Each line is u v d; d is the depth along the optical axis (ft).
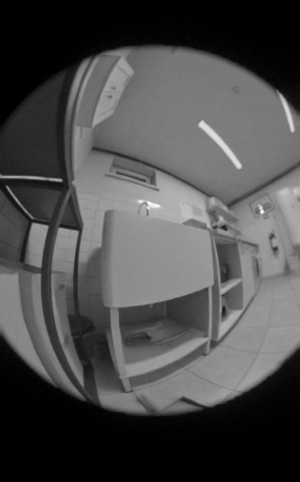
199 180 6.319
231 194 7.421
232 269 2.885
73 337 0.877
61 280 0.934
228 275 2.961
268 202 5.206
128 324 2.094
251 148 3.232
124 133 3.363
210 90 1.229
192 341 1.242
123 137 3.547
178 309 2.508
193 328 1.869
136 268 1.078
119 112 2.373
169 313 2.780
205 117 2.513
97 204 3.028
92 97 0.634
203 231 1.896
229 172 5.314
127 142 3.827
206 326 1.395
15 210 0.629
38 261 1.374
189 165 5.231
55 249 1.994
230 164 4.712
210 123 2.733
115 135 3.379
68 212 1.111
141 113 2.554
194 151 4.328
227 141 3.381
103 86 0.490
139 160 4.698
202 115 2.454
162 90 1.589
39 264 1.404
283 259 3.735
